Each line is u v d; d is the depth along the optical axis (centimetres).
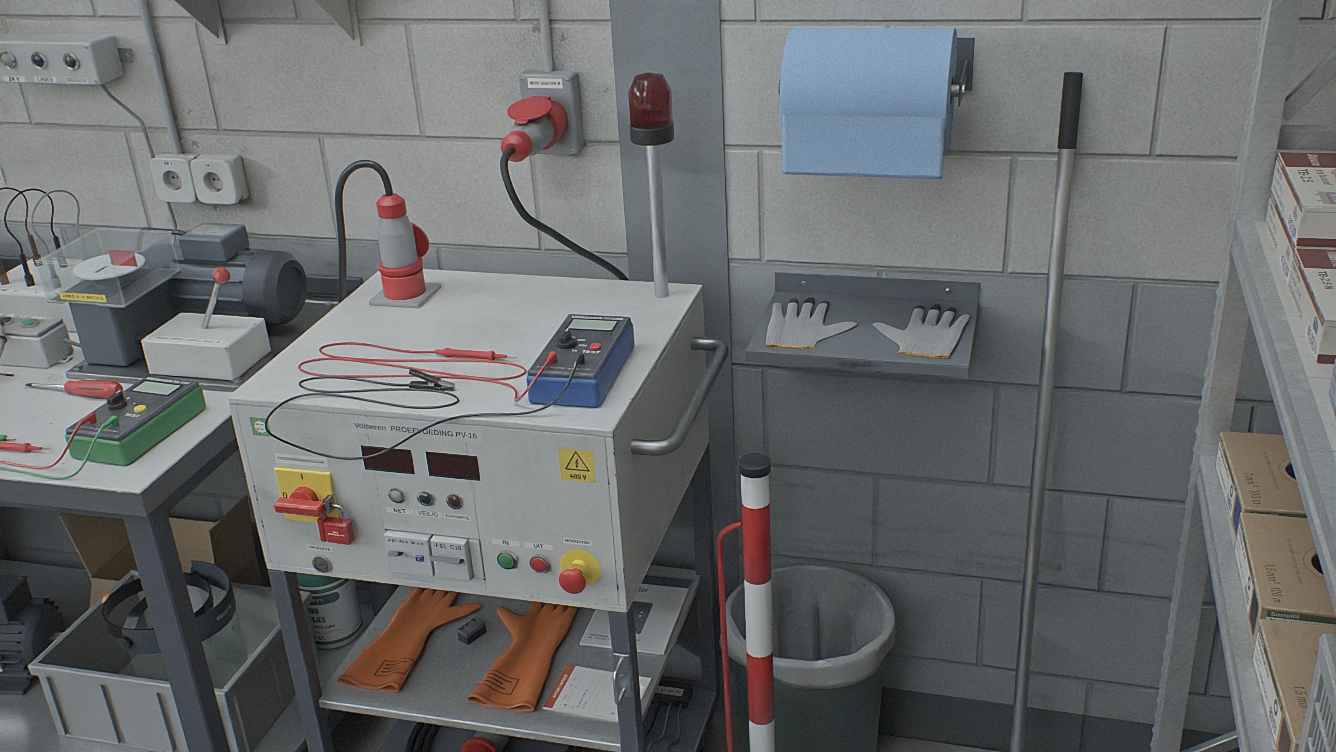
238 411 189.2
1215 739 225.0
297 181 240.3
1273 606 156.6
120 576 280.1
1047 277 211.0
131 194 251.4
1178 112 194.6
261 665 239.7
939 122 183.9
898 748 258.9
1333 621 155.1
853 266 219.0
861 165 189.6
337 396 186.2
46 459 195.6
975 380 222.4
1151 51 191.7
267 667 241.7
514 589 190.7
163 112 241.1
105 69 234.2
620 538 181.4
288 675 249.0
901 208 212.3
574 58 215.4
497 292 217.7
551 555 186.0
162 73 236.0
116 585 258.8
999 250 211.1
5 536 304.4
